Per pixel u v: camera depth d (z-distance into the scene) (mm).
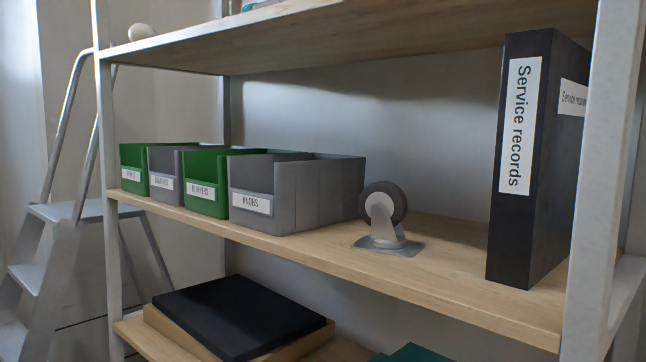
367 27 648
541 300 457
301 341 1002
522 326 402
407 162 947
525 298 461
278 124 1239
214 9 1410
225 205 793
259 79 1281
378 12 562
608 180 345
